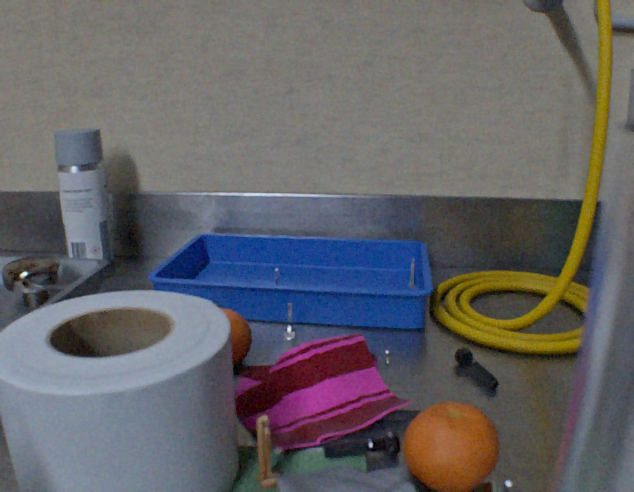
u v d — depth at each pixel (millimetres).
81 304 382
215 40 732
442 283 672
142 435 282
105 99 775
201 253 773
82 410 269
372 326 582
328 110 741
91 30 748
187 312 369
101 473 280
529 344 516
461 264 764
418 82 715
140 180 805
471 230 749
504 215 737
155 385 281
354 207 761
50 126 798
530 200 727
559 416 419
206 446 315
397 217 757
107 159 802
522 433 401
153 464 289
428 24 692
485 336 536
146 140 786
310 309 588
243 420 426
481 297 659
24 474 296
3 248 855
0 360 296
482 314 612
